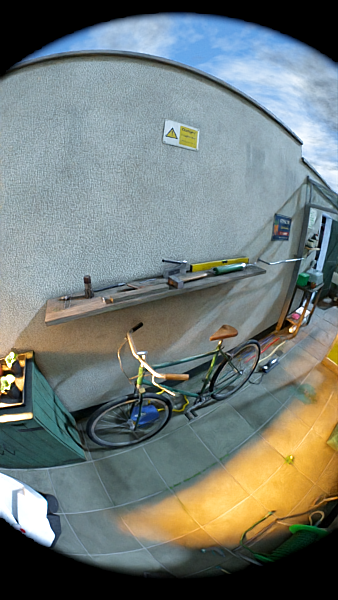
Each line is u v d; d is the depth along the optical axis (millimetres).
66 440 784
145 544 331
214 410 1530
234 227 1313
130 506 659
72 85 345
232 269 1238
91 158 652
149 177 850
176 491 821
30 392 617
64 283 856
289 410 1423
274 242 1687
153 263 1096
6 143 351
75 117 486
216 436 1280
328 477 597
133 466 996
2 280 641
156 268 1122
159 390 1692
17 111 270
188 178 960
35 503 283
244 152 1051
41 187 589
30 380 678
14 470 552
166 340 1435
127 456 1072
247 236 1431
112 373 1286
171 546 330
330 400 1394
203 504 706
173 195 967
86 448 1058
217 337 1191
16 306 734
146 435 1226
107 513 554
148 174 839
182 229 1098
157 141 763
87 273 907
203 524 531
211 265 1294
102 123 575
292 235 1852
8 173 448
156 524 531
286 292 2349
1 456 453
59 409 973
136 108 602
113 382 1331
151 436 1233
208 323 1625
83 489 700
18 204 556
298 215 1777
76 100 424
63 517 371
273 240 1658
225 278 1166
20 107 264
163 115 687
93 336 1078
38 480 601
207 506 687
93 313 783
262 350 2272
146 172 828
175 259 1166
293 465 875
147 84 525
